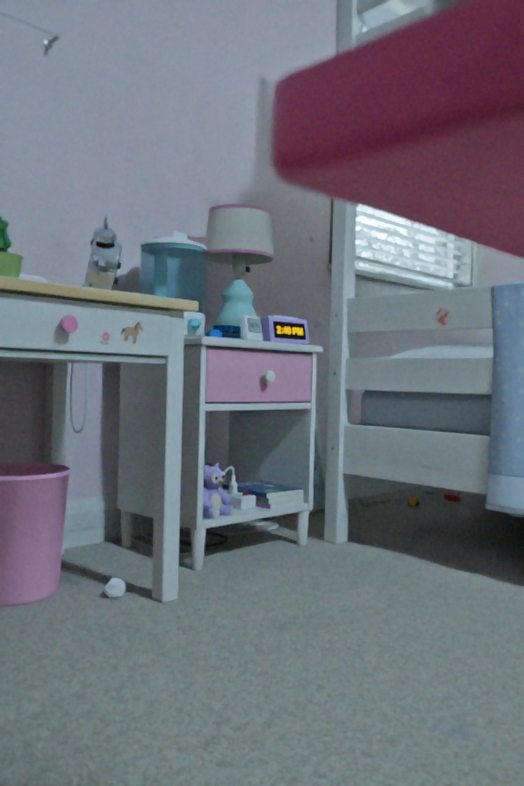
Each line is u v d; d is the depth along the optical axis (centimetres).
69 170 181.2
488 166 19.7
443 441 172.8
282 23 235.8
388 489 288.6
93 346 126.6
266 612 136.4
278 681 105.6
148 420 176.8
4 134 168.7
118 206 192.1
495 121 16.5
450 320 171.5
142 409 178.7
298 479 194.4
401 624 131.8
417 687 104.9
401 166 19.8
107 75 188.4
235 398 170.5
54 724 91.3
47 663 110.2
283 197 239.2
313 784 79.3
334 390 195.6
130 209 195.0
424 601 146.0
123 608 136.7
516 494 157.6
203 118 212.7
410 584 157.9
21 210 172.3
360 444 191.0
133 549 183.1
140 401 179.3
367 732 91.2
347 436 194.2
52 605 137.6
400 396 187.4
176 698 99.2
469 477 167.8
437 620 134.6
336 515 195.0
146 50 197.1
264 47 230.2
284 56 237.1
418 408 183.1
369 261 276.3
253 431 207.3
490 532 216.0
